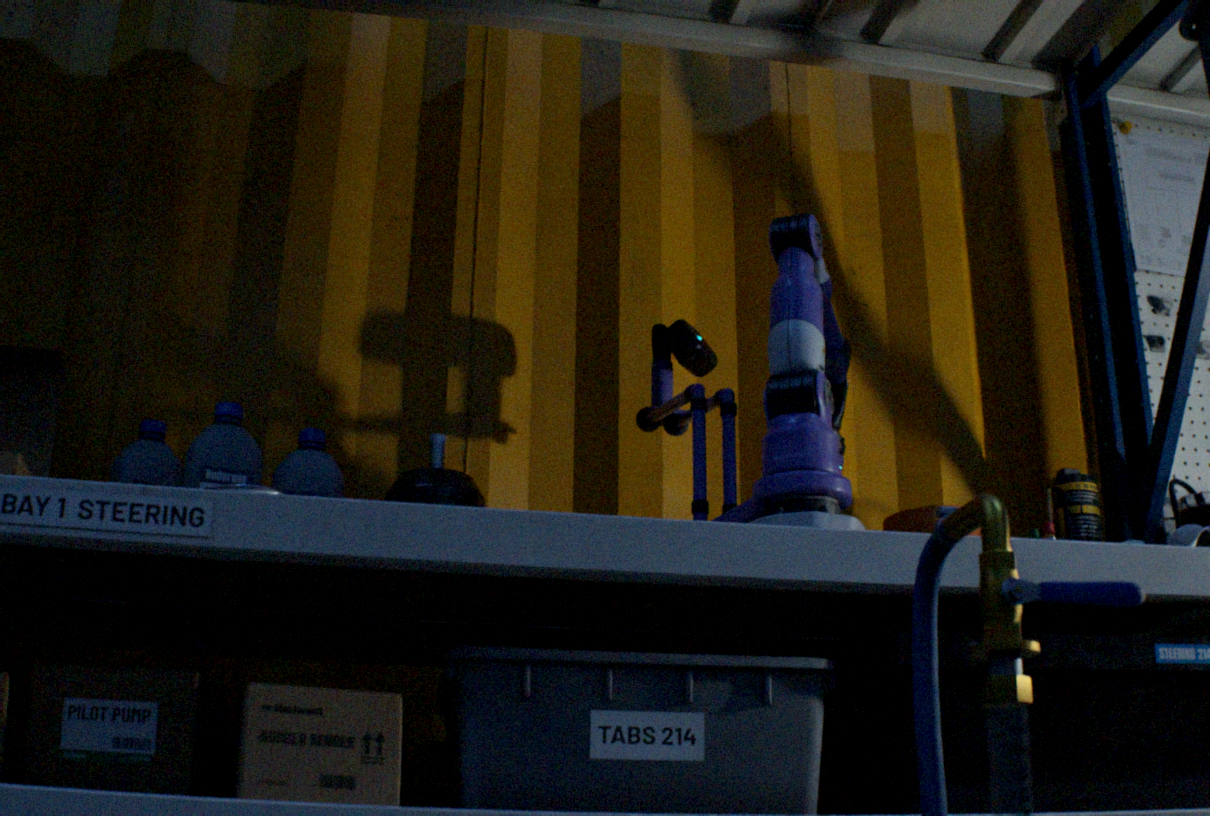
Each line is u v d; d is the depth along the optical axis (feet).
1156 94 8.485
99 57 7.715
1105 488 7.585
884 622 6.372
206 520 4.629
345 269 7.533
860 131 8.584
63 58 7.651
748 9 7.846
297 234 7.486
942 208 8.382
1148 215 8.318
